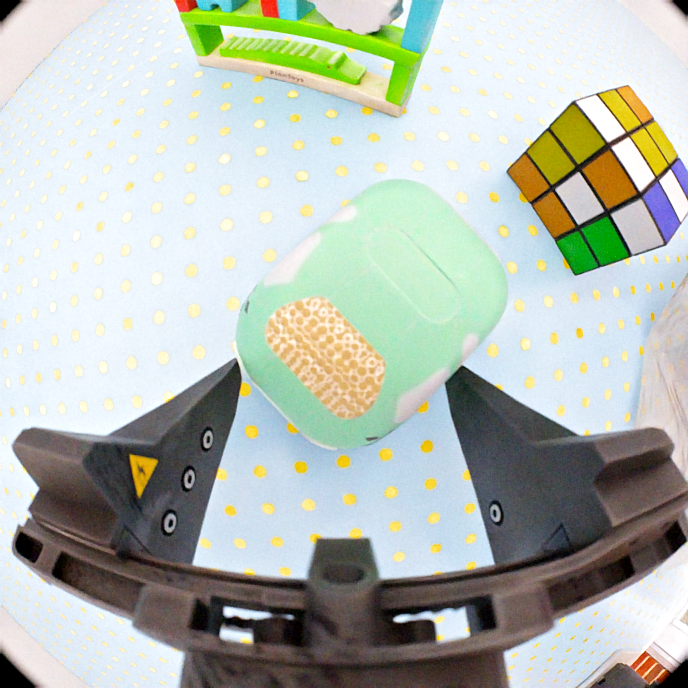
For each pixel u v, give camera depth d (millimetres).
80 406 147
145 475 65
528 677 149
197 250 155
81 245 152
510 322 160
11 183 150
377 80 153
